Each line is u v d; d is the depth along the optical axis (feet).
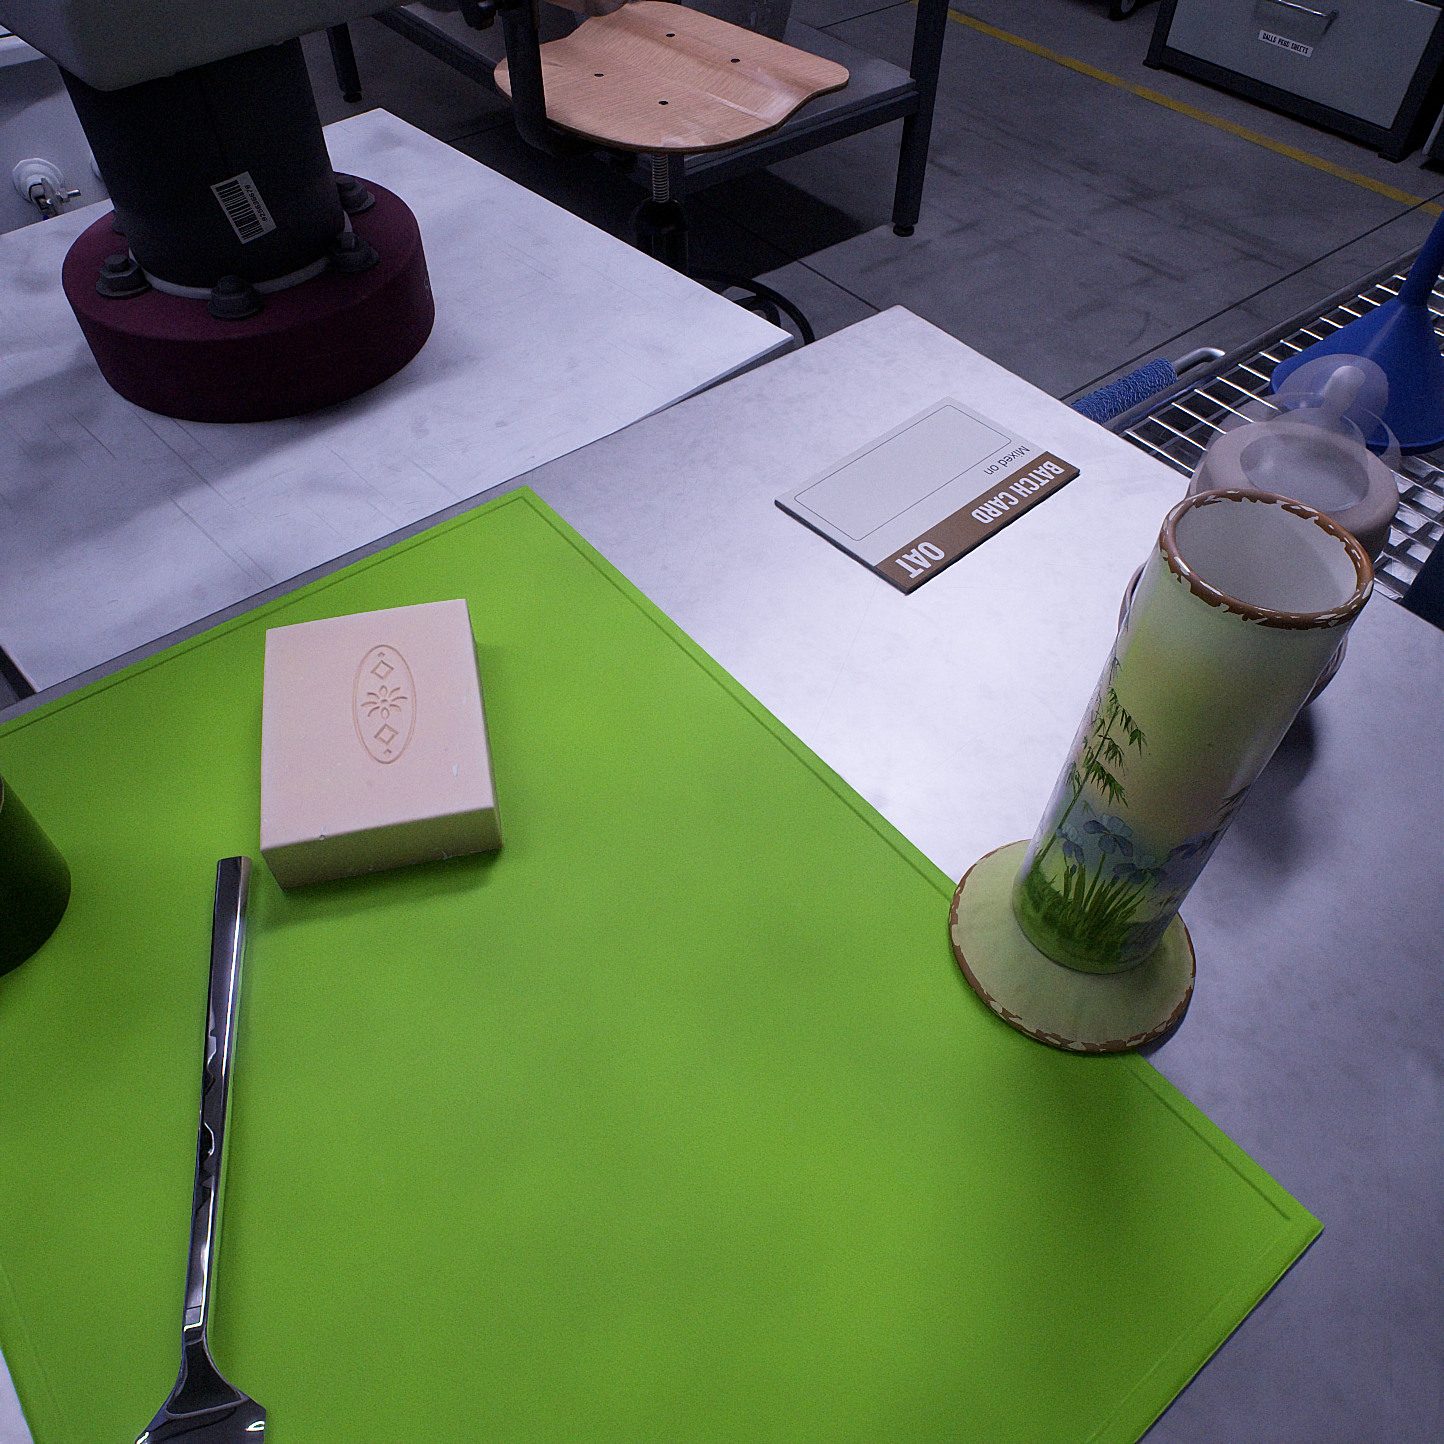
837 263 7.576
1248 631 0.691
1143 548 1.436
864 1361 0.845
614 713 1.248
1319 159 8.609
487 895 1.100
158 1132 0.951
